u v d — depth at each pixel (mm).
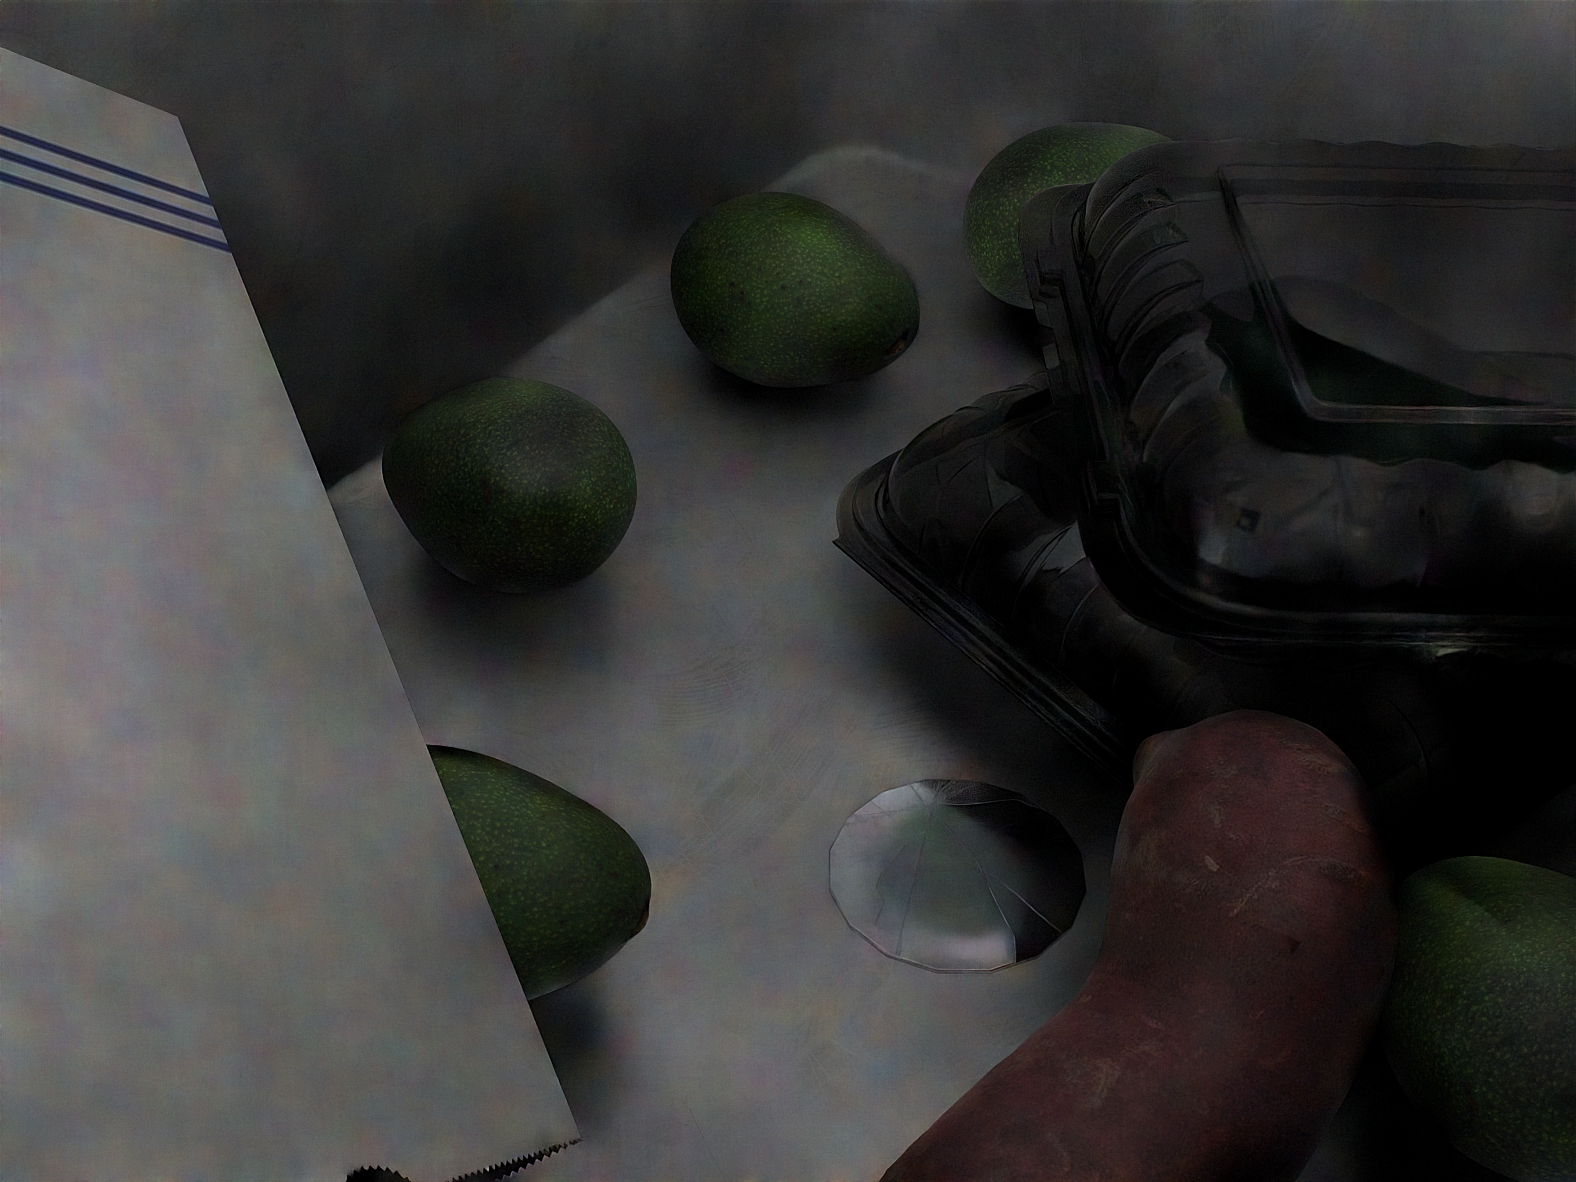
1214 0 732
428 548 608
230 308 471
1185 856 428
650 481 679
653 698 593
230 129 573
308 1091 352
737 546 650
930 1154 408
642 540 653
